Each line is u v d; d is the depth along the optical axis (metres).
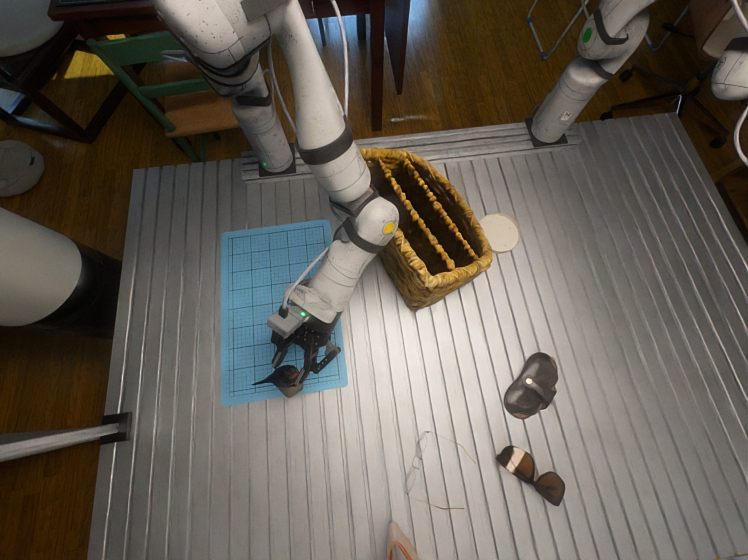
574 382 0.772
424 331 0.806
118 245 1.620
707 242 0.894
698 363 0.790
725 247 0.890
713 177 1.626
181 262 0.854
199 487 0.694
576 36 2.130
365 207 0.484
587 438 0.734
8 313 0.671
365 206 0.485
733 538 0.678
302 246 0.870
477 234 0.757
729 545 0.674
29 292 0.673
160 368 0.775
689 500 0.698
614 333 0.811
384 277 0.849
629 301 0.837
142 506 0.681
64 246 0.750
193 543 0.662
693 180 0.957
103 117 1.828
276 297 0.825
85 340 1.471
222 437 0.725
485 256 0.704
